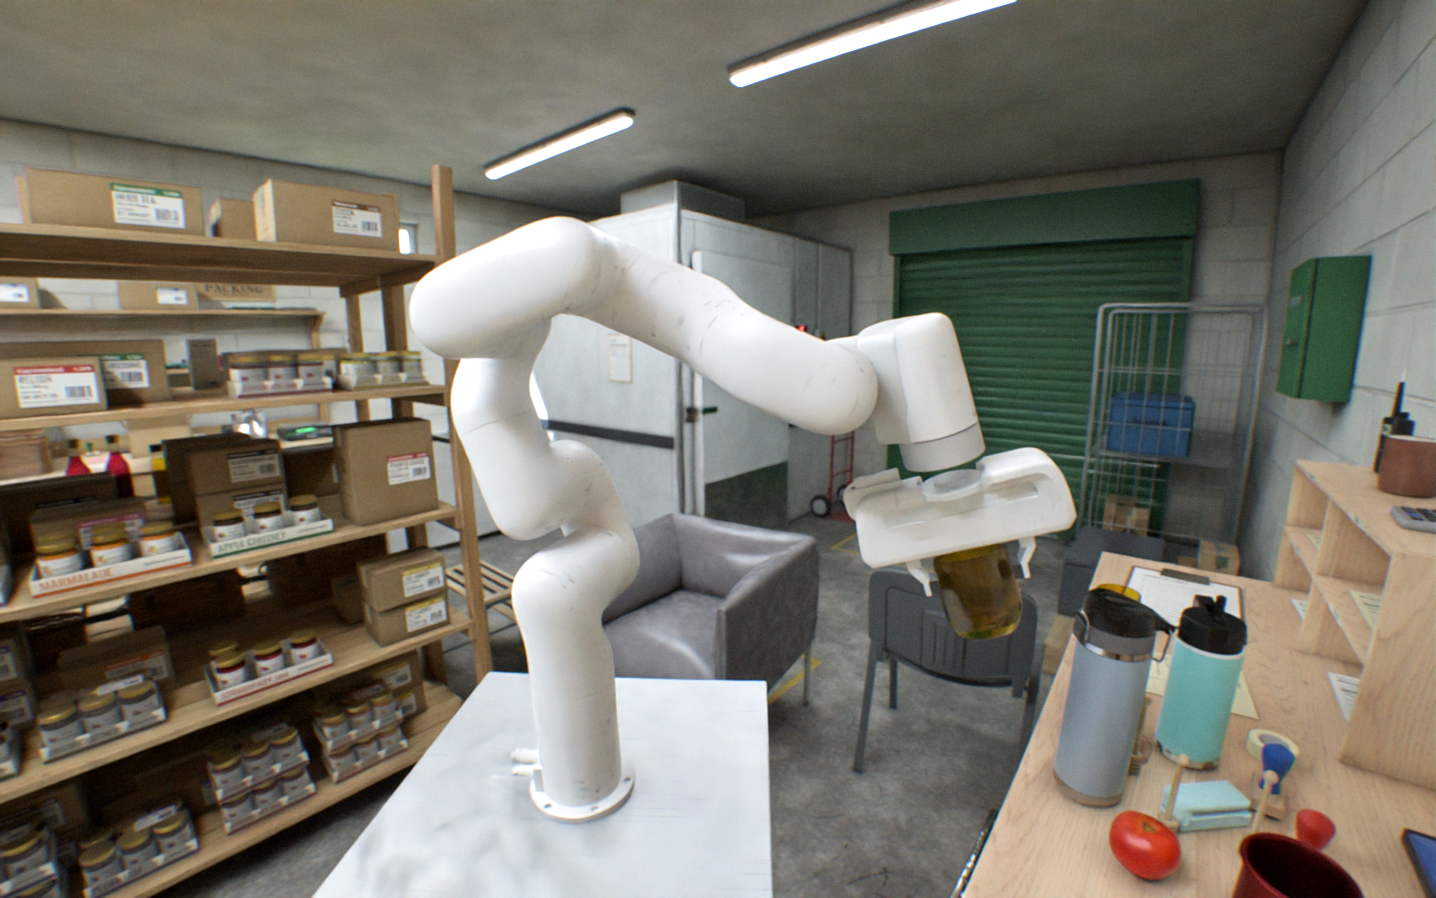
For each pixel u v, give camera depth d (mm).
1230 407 3466
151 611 1640
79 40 1875
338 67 2273
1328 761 662
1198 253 3451
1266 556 2507
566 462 623
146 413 1168
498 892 519
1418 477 818
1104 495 3963
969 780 1830
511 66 2372
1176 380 3570
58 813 1217
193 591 1720
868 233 4878
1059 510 496
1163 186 3359
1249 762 672
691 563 2263
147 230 1156
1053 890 520
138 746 1198
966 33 2103
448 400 1731
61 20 1743
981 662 1568
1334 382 1635
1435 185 1148
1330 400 1648
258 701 1393
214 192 3172
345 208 1464
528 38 2144
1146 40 2061
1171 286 3550
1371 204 1568
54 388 1064
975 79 2498
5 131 2457
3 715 1107
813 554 2116
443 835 583
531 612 570
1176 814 583
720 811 630
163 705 1342
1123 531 3219
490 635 2799
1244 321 3353
